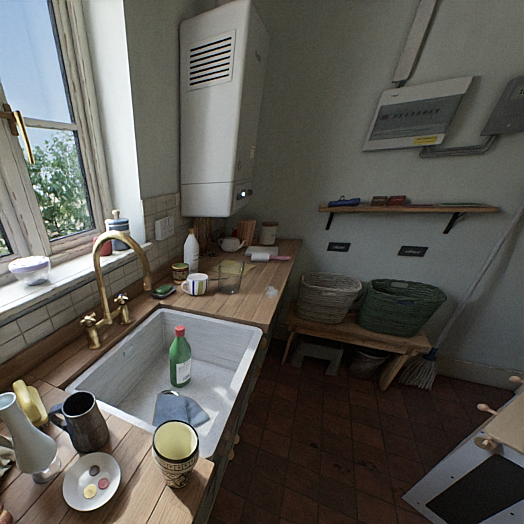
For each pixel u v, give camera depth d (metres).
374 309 1.571
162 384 1.015
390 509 1.171
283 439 1.503
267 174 1.752
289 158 1.649
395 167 1.438
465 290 1.561
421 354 1.844
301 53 1.390
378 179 1.496
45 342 0.782
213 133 1.099
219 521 1.175
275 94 1.525
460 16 1.108
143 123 0.948
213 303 1.065
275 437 1.518
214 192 1.222
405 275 1.667
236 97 0.999
